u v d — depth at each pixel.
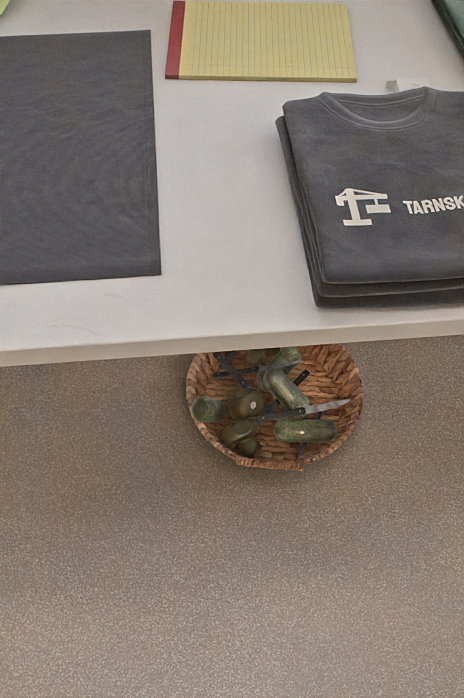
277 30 1.123
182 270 0.846
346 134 0.906
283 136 0.927
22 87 1.038
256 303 0.819
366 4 1.184
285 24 1.133
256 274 0.844
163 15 1.159
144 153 0.957
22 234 0.871
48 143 0.968
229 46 1.097
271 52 1.089
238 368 1.703
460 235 0.806
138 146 0.966
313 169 0.857
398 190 0.846
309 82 1.060
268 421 1.622
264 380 1.601
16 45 1.098
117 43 1.104
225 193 0.922
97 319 0.803
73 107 1.013
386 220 0.816
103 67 1.068
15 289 0.827
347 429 1.534
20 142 0.968
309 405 1.595
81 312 0.809
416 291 0.790
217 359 1.670
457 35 1.089
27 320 0.801
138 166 0.943
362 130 0.908
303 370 1.701
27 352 0.785
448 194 0.843
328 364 1.693
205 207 0.907
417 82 1.037
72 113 1.005
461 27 1.075
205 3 1.166
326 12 1.155
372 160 0.875
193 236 0.878
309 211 0.836
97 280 0.836
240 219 0.895
